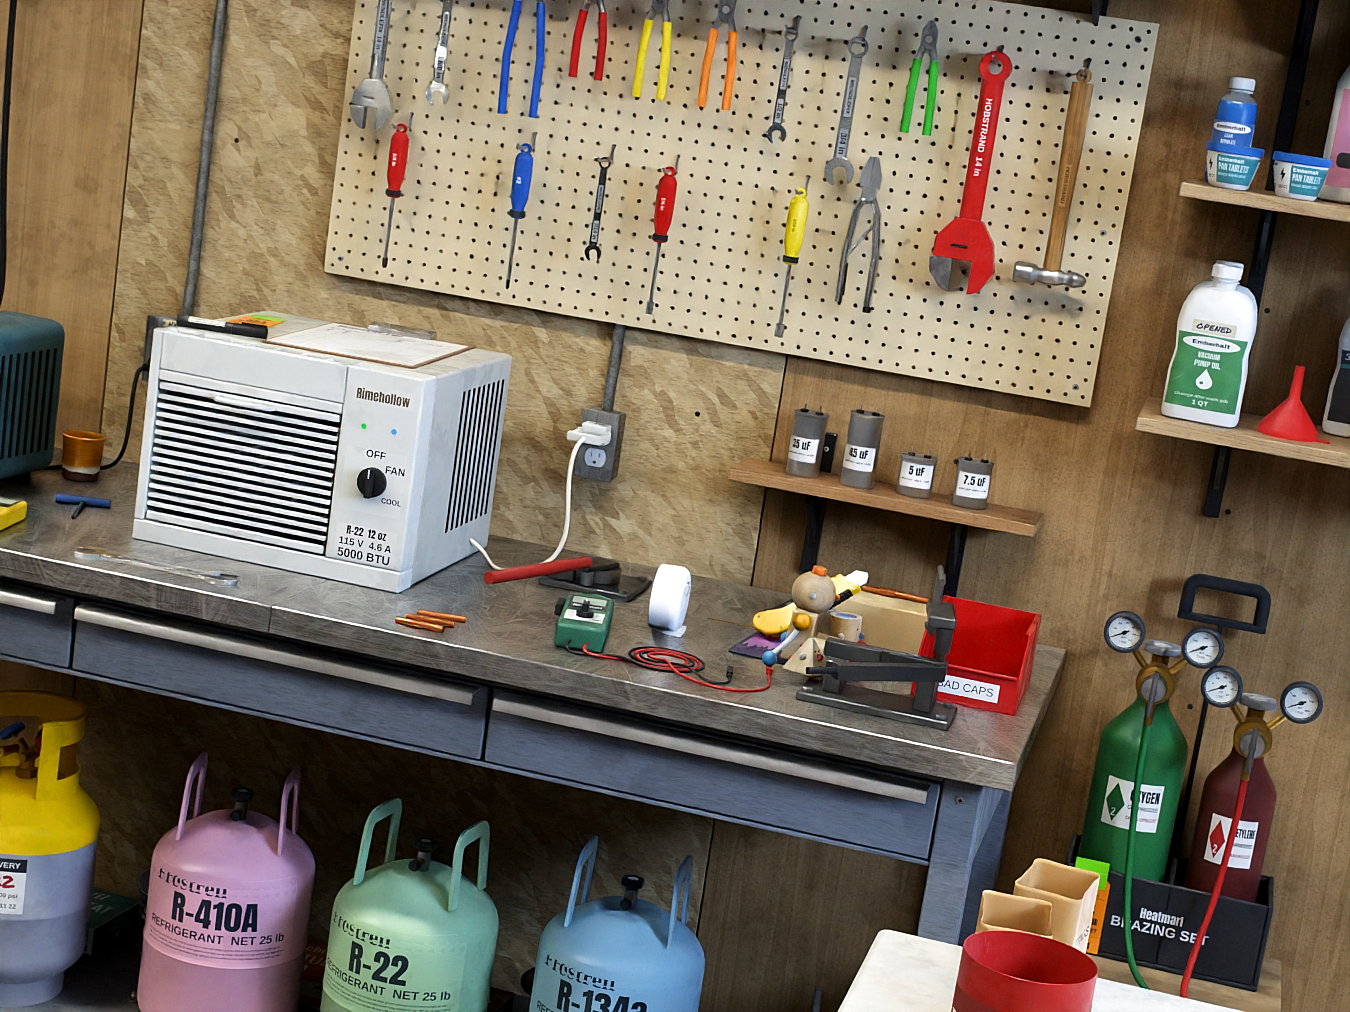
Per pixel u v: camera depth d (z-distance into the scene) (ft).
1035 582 11.676
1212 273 10.558
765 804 9.977
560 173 11.879
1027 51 11.218
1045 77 11.215
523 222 11.966
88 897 11.687
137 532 11.075
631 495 12.130
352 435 10.731
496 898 12.658
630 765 10.102
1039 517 11.427
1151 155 11.230
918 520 11.776
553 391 12.150
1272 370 11.240
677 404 11.996
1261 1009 10.898
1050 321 11.381
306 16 12.179
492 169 11.965
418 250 12.128
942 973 8.604
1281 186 10.373
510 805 12.557
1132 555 11.537
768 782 9.959
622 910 10.973
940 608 10.107
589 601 10.438
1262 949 11.055
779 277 11.680
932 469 11.449
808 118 11.526
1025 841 11.885
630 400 12.055
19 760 11.833
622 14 11.678
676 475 12.054
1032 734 10.149
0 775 11.582
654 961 10.747
